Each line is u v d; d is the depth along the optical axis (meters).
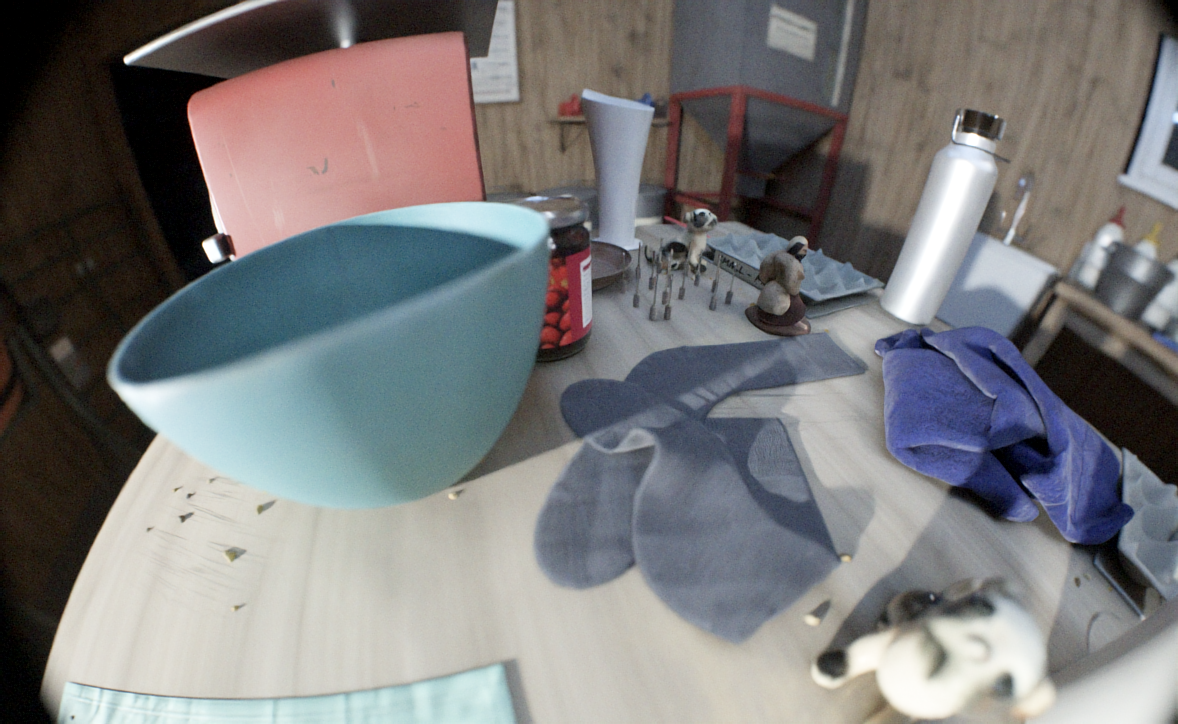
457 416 0.097
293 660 0.086
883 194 1.546
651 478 0.148
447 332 0.077
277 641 0.090
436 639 0.105
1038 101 0.664
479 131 1.578
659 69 1.669
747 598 0.112
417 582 0.123
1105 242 0.576
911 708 0.058
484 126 1.571
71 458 0.514
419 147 0.181
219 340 0.111
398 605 0.114
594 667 0.102
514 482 0.168
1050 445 0.117
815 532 0.141
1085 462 0.127
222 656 0.076
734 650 0.106
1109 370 0.678
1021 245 0.955
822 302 0.347
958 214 0.234
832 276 0.370
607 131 0.369
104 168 0.640
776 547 0.130
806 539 0.130
